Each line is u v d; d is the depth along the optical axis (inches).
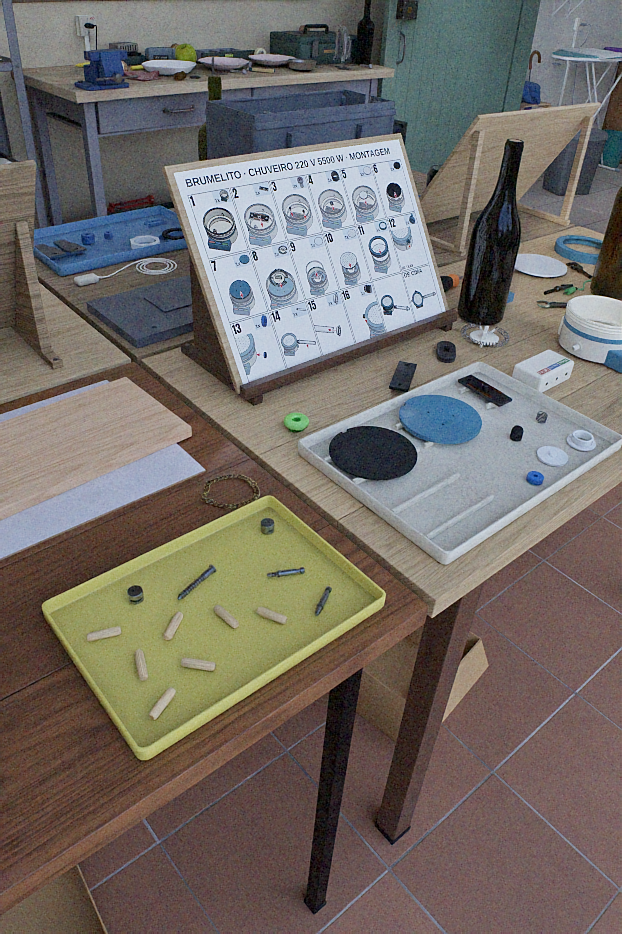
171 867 47.46
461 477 33.06
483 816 51.47
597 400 39.69
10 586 26.36
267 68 117.97
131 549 28.30
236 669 23.80
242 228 37.11
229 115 49.71
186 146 134.57
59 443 32.63
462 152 53.67
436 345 44.07
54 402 36.47
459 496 31.91
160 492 31.25
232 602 26.19
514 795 52.89
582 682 61.58
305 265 39.46
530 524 30.77
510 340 45.22
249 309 37.37
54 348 41.36
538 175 66.36
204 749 21.49
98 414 34.72
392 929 45.01
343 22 142.81
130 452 32.35
